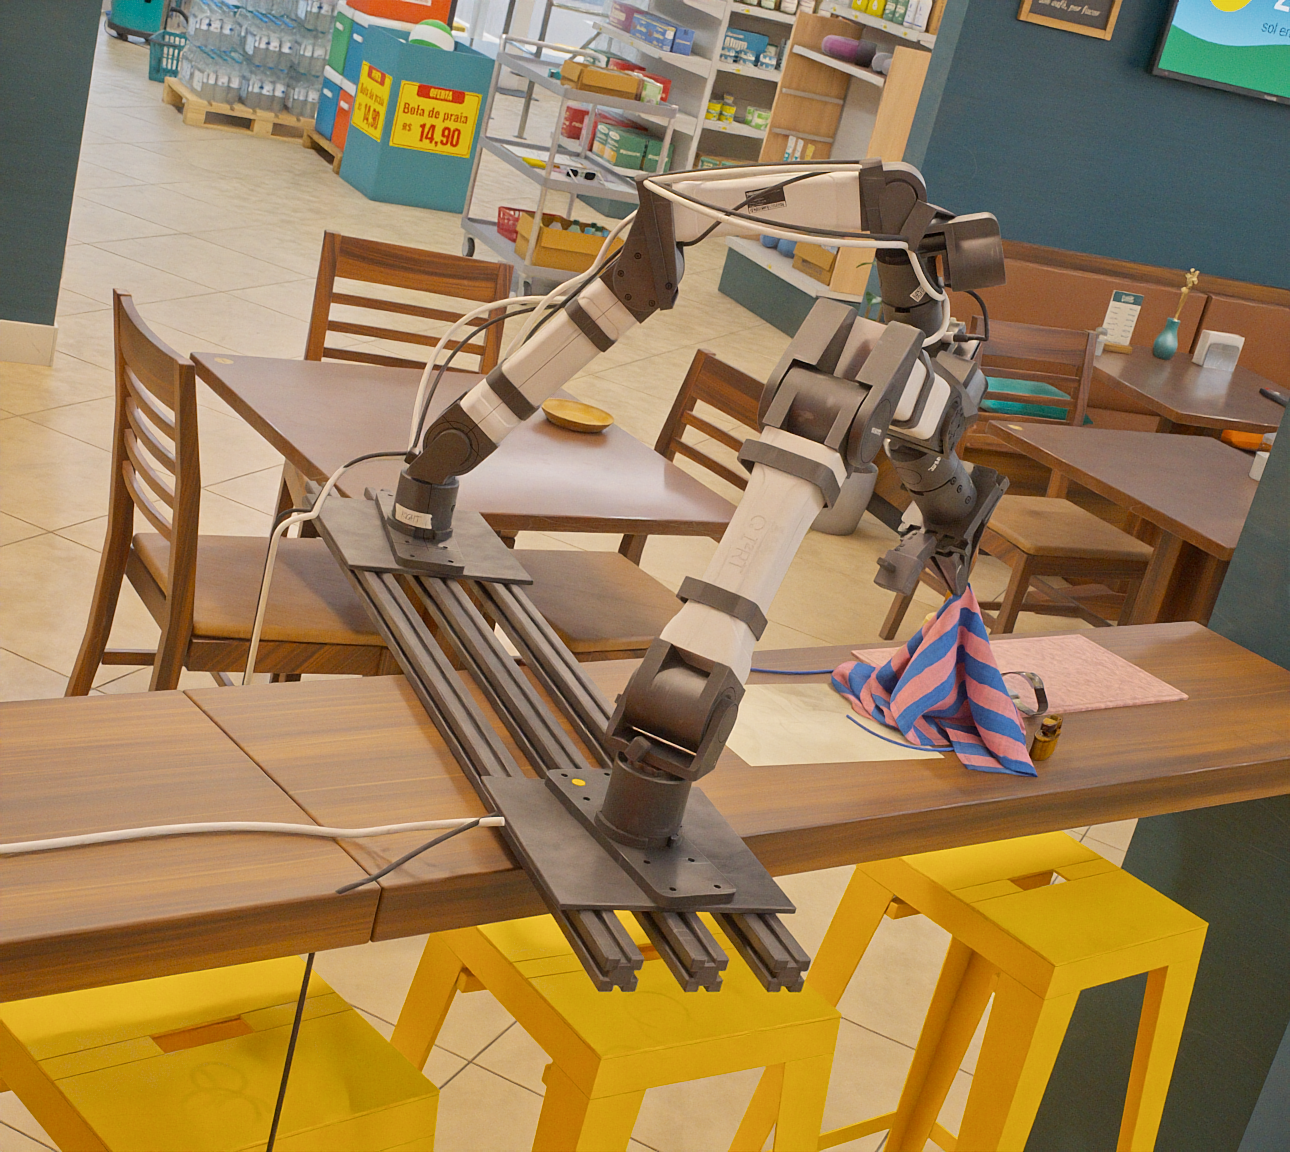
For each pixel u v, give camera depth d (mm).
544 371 2079
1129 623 4983
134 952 1423
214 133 10333
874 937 3935
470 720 1795
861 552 6259
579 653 3754
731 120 10871
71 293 6884
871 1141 3282
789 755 1955
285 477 4443
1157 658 2505
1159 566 4826
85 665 3751
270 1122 1697
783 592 5730
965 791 1975
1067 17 6322
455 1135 3037
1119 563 5231
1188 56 6466
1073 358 5468
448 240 9212
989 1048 2362
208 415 5994
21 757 1594
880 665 2211
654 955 2232
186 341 6670
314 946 1522
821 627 5531
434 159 9700
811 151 9182
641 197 1988
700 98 10724
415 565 2077
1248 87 6601
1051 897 2457
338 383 3855
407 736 1794
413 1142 1795
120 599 4592
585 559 4156
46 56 5733
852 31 9333
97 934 1398
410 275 4459
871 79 8632
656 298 2023
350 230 8911
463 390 4017
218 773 1647
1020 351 5385
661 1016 1996
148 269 7435
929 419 1829
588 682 1925
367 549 2100
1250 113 6742
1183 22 6408
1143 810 2145
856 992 3720
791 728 2019
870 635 5565
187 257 7746
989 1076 2361
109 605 3725
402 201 9716
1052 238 6636
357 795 1668
